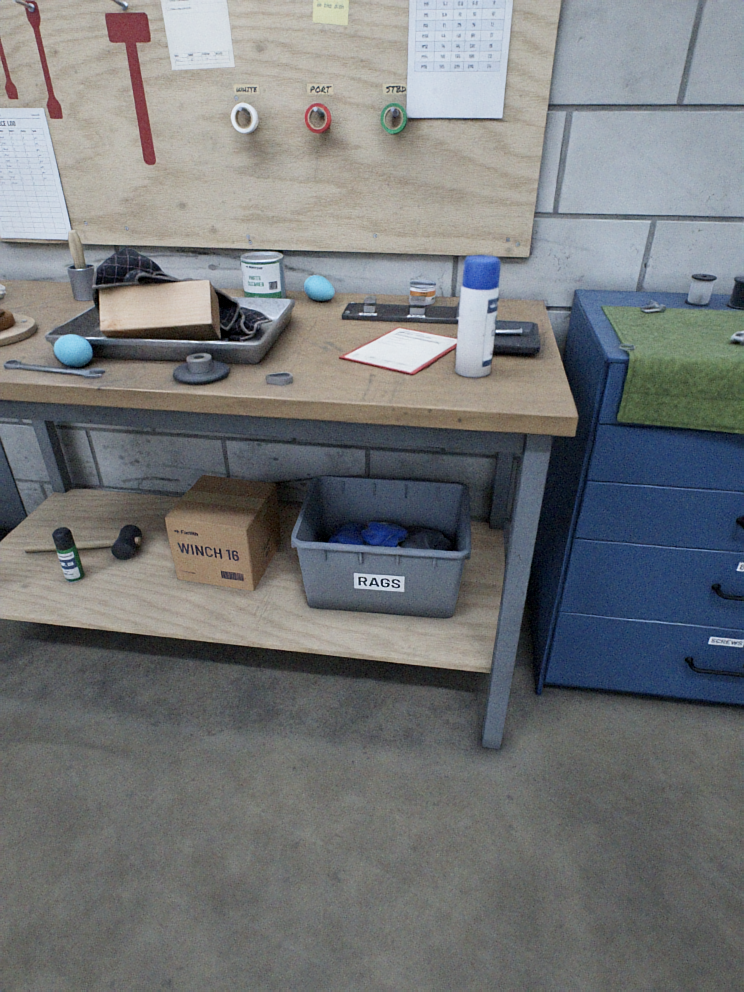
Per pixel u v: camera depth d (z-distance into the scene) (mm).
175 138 1512
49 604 1609
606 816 1384
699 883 1266
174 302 1191
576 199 1472
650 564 1378
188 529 1587
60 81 1484
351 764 1492
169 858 1309
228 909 1227
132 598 1628
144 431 1992
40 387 1132
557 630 1515
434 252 1561
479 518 1978
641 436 1227
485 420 1039
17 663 1758
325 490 1733
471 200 1488
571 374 1513
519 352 1229
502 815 1386
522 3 1284
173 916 1216
